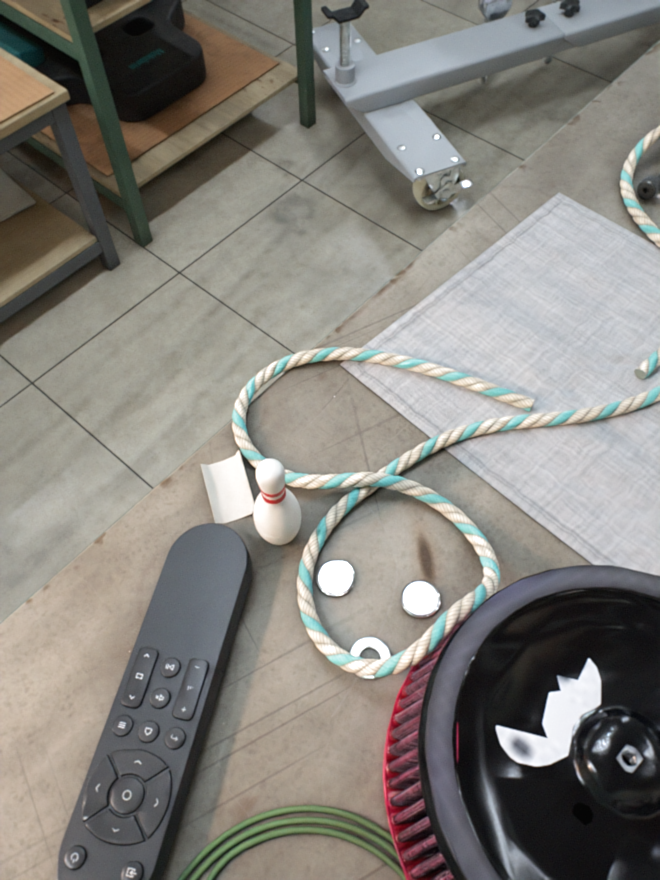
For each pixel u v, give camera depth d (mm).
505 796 288
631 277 505
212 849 333
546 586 322
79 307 1643
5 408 1506
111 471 1424
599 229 529
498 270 512
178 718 350
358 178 1842
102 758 342
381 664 349
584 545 404
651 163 566
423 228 1745
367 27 2181
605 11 1832
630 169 549
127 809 330
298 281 1668
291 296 1645
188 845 336
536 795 288
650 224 521
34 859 335
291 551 408
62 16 1387
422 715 300
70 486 1409
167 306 1639
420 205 1786
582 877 273
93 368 1554
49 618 392
